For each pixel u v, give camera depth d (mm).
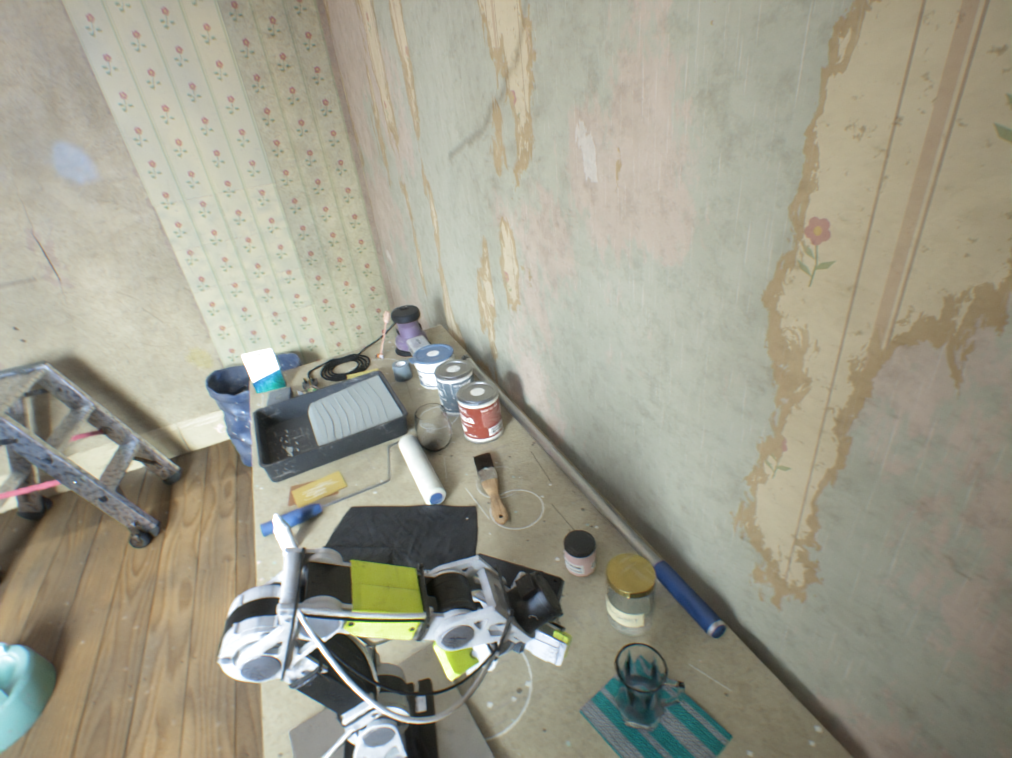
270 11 2235
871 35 420
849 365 524
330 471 1278
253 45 2259
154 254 2435
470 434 1295
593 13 713
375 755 621
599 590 895
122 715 1622
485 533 1040
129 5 2052
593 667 783
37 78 2034
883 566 559
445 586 583
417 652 840
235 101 2316
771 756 657
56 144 2136
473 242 1443
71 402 2318
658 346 807
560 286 1046
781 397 616
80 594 2075
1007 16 346
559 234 986
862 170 457
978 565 469
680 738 685
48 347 2420
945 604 508
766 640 784
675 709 716
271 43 2282
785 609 723
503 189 1155
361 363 1759
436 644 555
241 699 1618
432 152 1533
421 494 1164
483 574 617
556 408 1259
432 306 2140
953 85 382
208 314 2636
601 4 694
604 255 868
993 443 429
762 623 780
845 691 666
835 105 462
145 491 2608
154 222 2383
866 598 592
